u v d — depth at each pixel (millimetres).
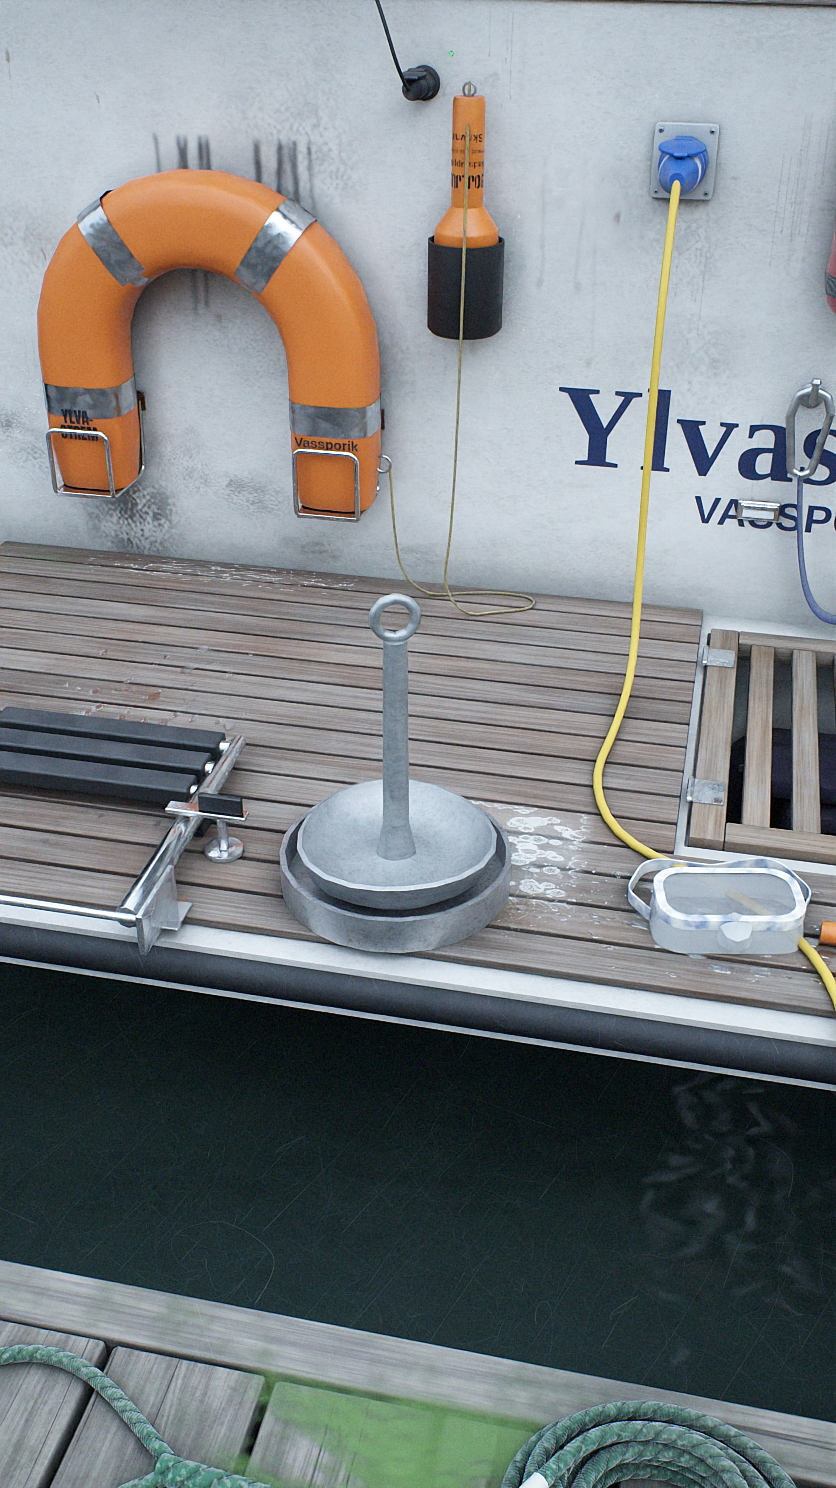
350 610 2127
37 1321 1085
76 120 1979
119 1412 1011
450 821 1585
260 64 1891
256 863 1583
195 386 2139
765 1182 1785
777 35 1746
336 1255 1686
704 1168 1804
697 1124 1867
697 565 2113
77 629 2067
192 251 1913
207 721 1847
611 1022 1403
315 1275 1662
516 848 1611
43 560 2282
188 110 1940
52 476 2115
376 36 1843
